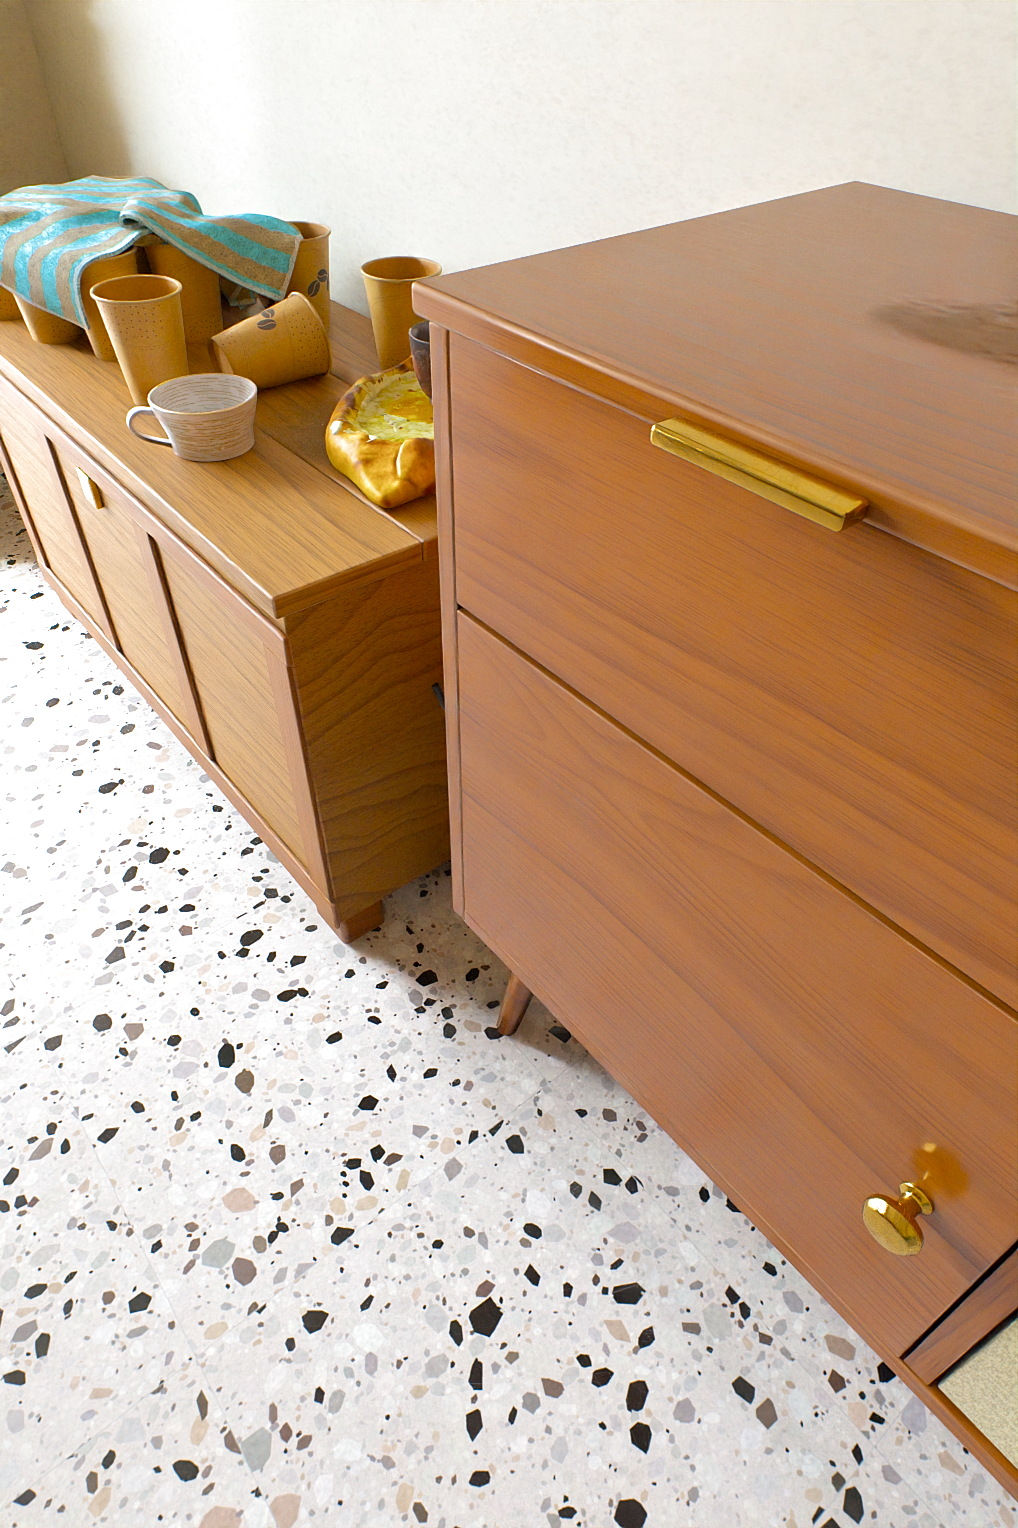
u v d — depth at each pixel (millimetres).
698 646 471
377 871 1064
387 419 940
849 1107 535
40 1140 937
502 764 689
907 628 372
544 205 975
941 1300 546
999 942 403
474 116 1000
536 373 479
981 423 385
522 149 967
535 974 807
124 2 1482
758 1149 636
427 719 973
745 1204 687
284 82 1241
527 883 742
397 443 866
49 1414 772
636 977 667
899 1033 476
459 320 497
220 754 1170
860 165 712
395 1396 783
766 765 469
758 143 767
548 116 923
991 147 641
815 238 586
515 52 922
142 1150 931
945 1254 524
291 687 831
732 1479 745
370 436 879
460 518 593
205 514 852
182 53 1411
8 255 1060
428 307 513
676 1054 670
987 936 406
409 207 1148
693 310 485
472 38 957
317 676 843
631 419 440
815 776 446
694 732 502
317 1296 836
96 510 1130
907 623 371
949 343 450
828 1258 626
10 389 1178
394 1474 745
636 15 805
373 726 927
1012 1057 424
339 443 886
